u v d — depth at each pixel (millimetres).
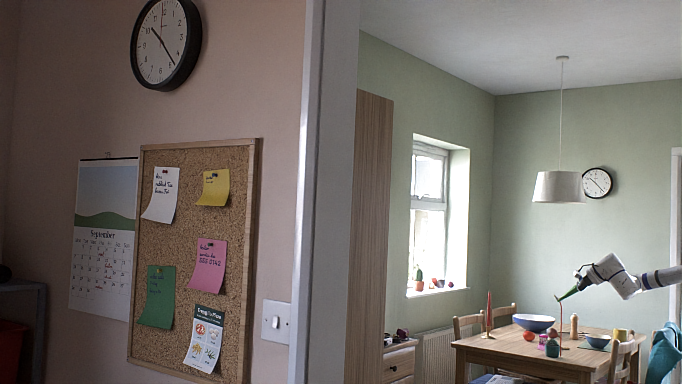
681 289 4396
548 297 4960
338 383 1279
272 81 1319
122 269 1588
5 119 2023
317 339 1222
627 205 4653
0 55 2009
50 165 1866
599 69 4350
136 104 1617
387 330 3944
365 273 1536
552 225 4984
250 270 1306
